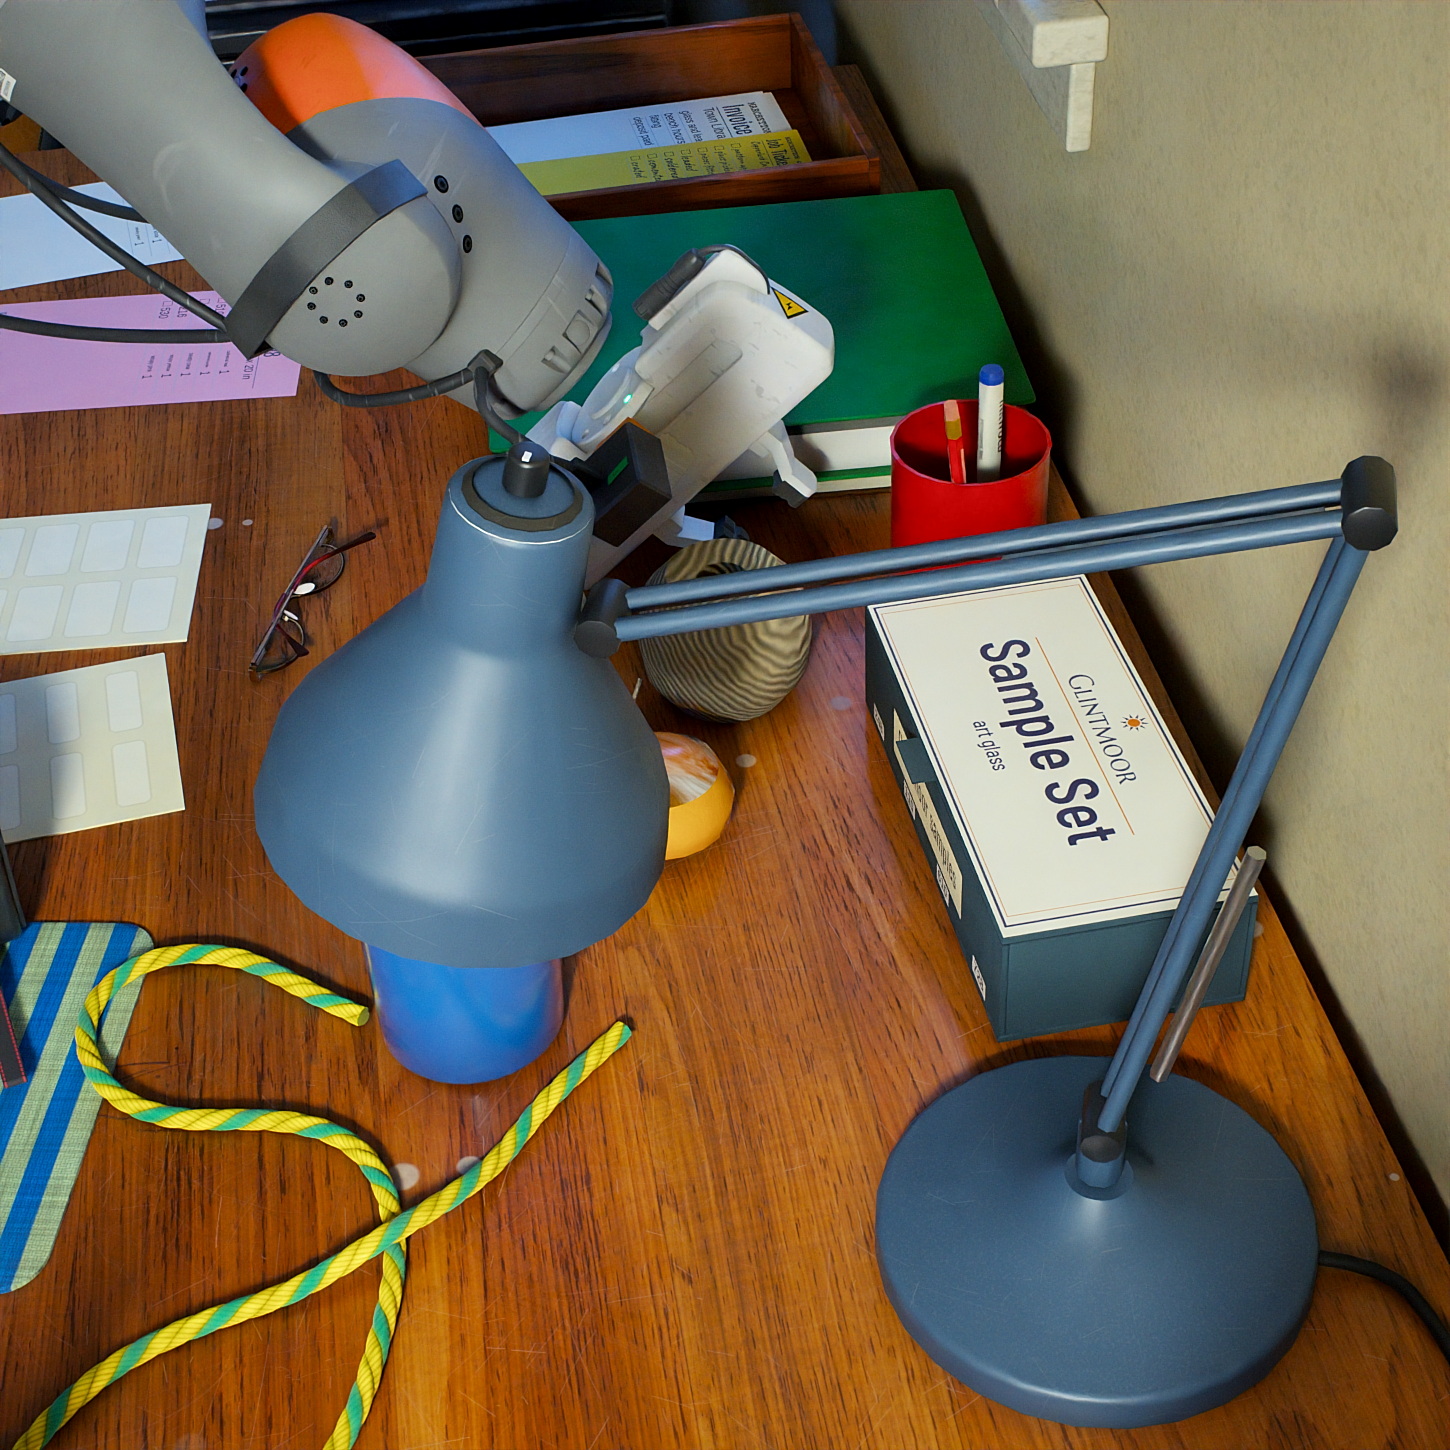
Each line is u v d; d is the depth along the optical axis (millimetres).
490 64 1683
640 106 1725
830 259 1390
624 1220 931
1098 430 1311
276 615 1237
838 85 1608
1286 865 1087
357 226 1021
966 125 1533
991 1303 868
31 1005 1035
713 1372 873
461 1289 908
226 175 1015
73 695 1210
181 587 1280
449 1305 902
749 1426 855
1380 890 972
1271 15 965
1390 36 850
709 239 1417
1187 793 1020
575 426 1197
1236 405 1072
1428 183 834
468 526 725
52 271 1574
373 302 1048
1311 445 984
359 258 1035
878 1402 860
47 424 1422
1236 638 1117
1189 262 1113
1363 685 961
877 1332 884
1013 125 1411
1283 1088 969
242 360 1470
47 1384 882
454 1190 929
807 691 1187
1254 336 1036
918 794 1080
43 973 1050
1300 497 690
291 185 1018
